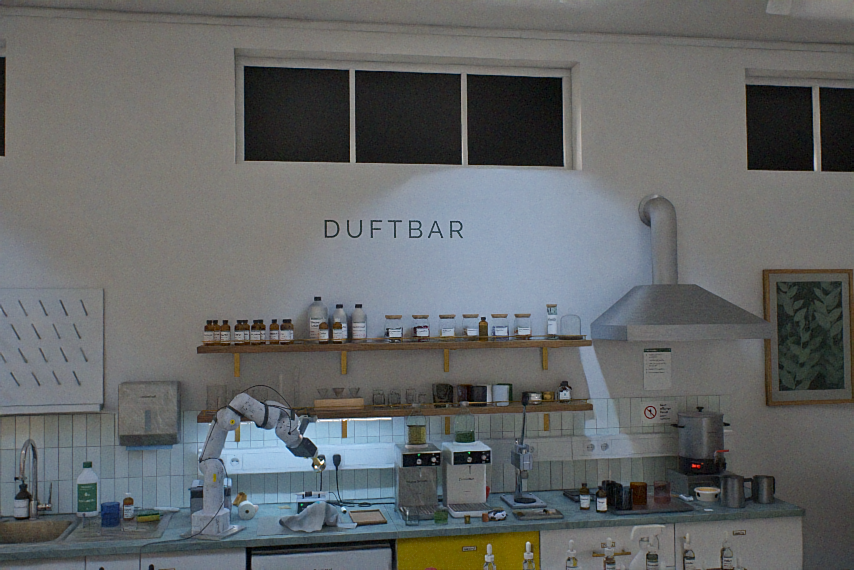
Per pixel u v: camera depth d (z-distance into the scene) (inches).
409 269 162.69
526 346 156.48
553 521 140.95
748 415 173.38
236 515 147.69
